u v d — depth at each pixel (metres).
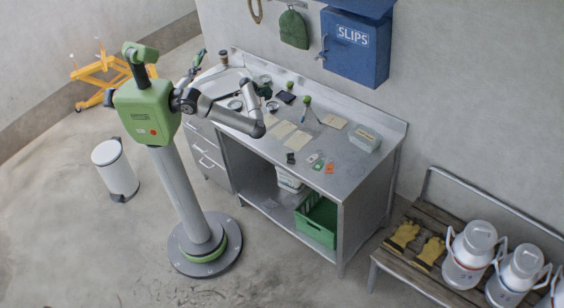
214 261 2.566
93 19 3.803
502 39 1.378
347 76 1.962
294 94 2.424
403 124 2.040
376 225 2.492
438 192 2.155
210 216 2.840
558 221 1.597
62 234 2.878
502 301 1.629
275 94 2.444
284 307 2.332
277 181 2.794
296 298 2.369
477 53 1.505
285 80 2.540
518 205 1.759
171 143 2.004
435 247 2.001
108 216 2.981
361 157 1.995
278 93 2.430
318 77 2.342
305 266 2.527
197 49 4.710
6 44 3.135
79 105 3.999
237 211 2.909
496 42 1.407
